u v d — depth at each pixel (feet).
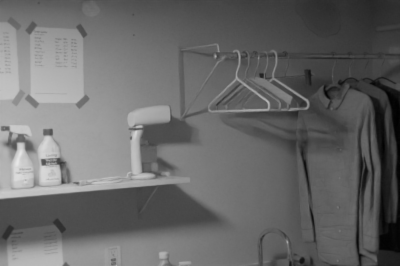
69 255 11.168
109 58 11.491
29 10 10.888
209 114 12.348
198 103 12.248
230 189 12.540
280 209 13.034
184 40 12.126
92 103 11.354
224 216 12.481
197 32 12.244
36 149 10.930
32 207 10.898
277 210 13.003
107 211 11.466
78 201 11.240
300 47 13.257
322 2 13.499
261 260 12.424
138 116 11.164
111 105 11.504
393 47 13.680
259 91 11.981
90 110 11.338
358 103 11.831
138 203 11.707
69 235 11.169
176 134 12.049
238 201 12.616
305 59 13.310
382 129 11.967
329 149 12.454
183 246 12.103
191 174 12.180
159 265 11.580
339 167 12.334
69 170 11.173
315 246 13.402
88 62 11.325
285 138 13.092
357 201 11.922
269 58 11.663
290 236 13.136
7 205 10.721
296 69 13.213
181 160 12.091
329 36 13.574
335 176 12.345
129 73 11.652
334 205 12.329
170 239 11.989
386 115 11.825
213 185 12.380
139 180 11.083
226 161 12.504
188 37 12.162
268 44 12.925
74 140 11.213
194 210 12.204
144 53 11.779
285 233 13.084
